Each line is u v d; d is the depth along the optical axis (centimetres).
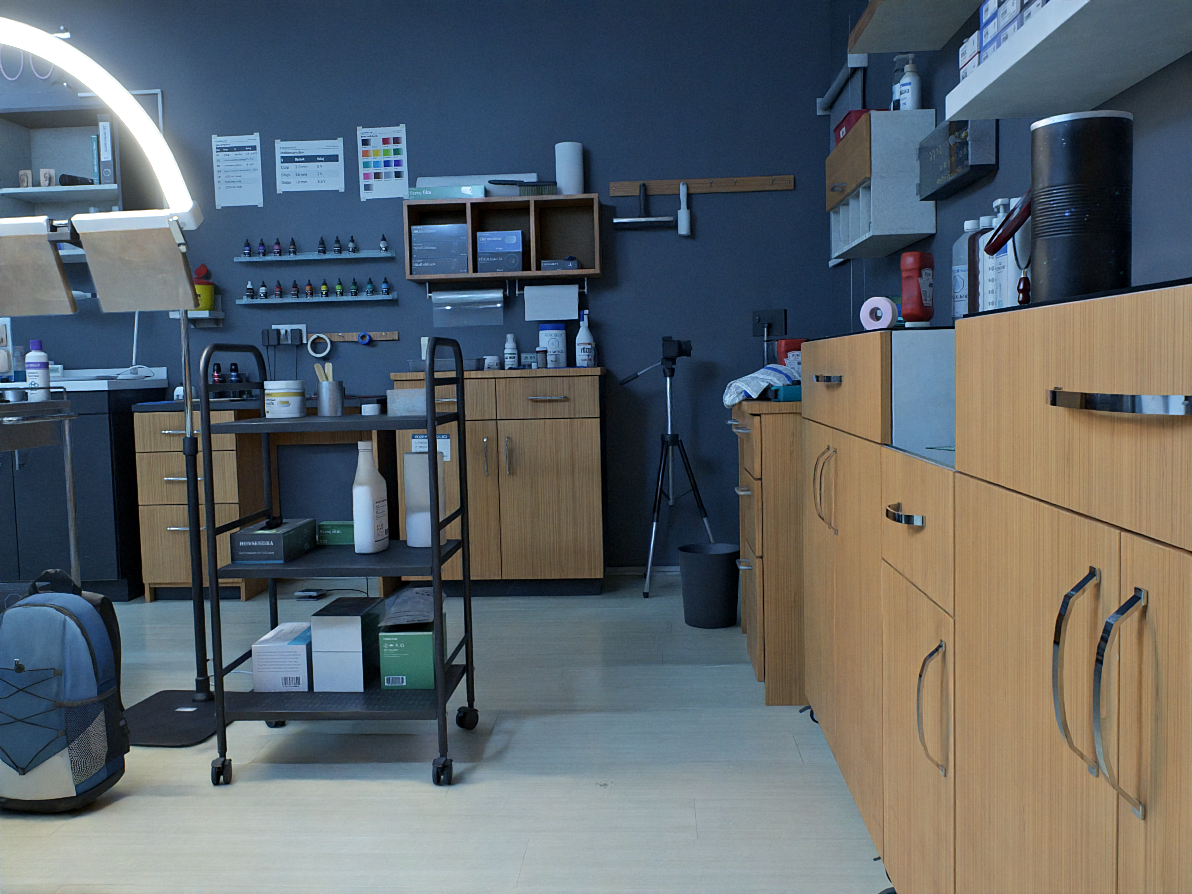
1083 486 90.0
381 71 449.2
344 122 451.8
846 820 207.3
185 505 419.8
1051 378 96.7
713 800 218.5
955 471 129.6
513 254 433.1
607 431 453.5
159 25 454.2
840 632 212.6
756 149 441.1
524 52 444.7
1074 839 93.6
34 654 219.1
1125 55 148.2
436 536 228.0
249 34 451.9
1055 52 145.8
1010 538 108.9
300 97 452.3
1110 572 85.0
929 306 216.7
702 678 303.4
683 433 451.4
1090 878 90.3
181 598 428.7
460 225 434.1
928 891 145.8
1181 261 151.2
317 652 246.5
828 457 212.7
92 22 456.0
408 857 196.4
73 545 295.2
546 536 409.6
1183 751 73.7
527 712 277.4
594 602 404.8
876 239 291.8
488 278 439.1
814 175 440.3
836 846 196.4
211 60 453.7
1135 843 81.5
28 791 218.1
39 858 200.0
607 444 453.9
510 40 444.7
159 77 455.7
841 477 207.8
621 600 407.1
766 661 277.0
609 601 405.9
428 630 247.8
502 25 444.5
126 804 224.3
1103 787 87.2
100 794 222.2
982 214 241.5
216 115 455.2
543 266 432.9
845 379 201.1
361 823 211.8
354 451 461.5
